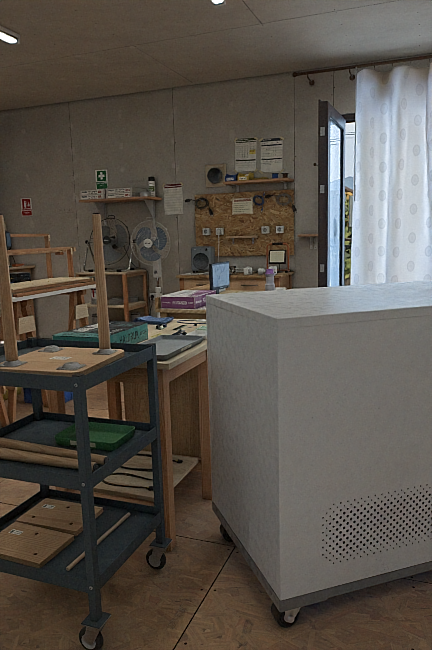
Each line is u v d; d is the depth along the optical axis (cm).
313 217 495.1
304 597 152.8
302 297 179.1
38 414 194.1
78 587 148.3
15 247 619.3
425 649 148.9
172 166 535.4
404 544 161.9
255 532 165.3
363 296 177.1
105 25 363.0
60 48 404.6
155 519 179.0
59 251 413.3
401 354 151.2
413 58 426.3
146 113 535.8
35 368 151.8
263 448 153.3
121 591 176.8
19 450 160.0
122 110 544.3
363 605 167.0
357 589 158.6
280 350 138.8
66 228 590.9
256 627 159.0
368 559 158.3
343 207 475.4
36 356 167.3
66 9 335.8
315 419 145.3
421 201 445.9
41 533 172.9
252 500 165.4
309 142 485.4
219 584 179.0
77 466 151.7
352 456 151.0
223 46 410.2
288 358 139.8
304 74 457.7
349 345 145.3
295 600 151.9
